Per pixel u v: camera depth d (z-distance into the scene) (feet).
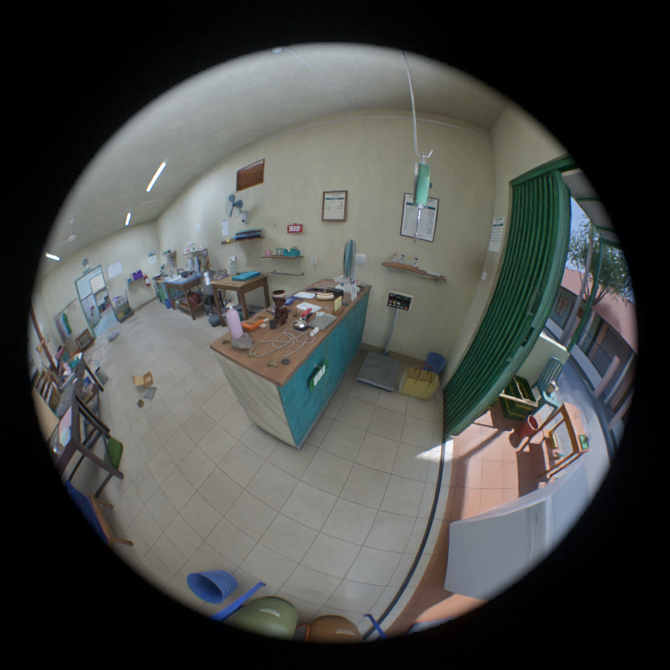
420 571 0.977
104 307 13.228
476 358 3.775
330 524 2.322
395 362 6.353
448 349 5.728
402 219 4.135
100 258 4.615
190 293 11.021
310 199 4.810
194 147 2.304
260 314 3.655
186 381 5.154
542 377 3.581
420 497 2.703
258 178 4.963
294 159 3.928
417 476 3.187
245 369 2.419
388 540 1.901
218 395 4.924
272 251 6.276
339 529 2.221
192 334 7.742
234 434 3.932
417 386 4.990
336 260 5.829
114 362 4.906
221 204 6.053
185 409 4.202
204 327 8.364
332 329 3.358
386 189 3.774
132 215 4.925
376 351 7.196
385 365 6.201
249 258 7.320
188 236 8.328
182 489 2.187
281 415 2.782
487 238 3.203
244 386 2.837
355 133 2.735
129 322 8.904
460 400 4.013
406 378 5.008
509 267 2.403
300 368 2.652
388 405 5.100
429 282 4.882
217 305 7.622
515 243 2.018
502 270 2.771
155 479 2.007
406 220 4.102
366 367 6.084
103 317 10.469
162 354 6.175
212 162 4.319
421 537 1.802
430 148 2.292
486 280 3.469
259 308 8.490
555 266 0.952
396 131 2.270
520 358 2.115
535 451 2.511
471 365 3.943
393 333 6.447
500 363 2.514
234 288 6.420
